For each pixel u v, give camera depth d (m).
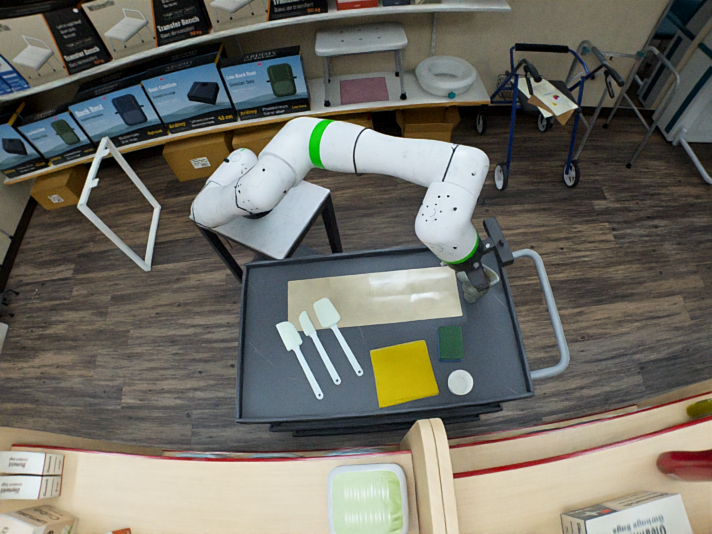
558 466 0.673
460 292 1.120
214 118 2.091
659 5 1.802
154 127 2.068
